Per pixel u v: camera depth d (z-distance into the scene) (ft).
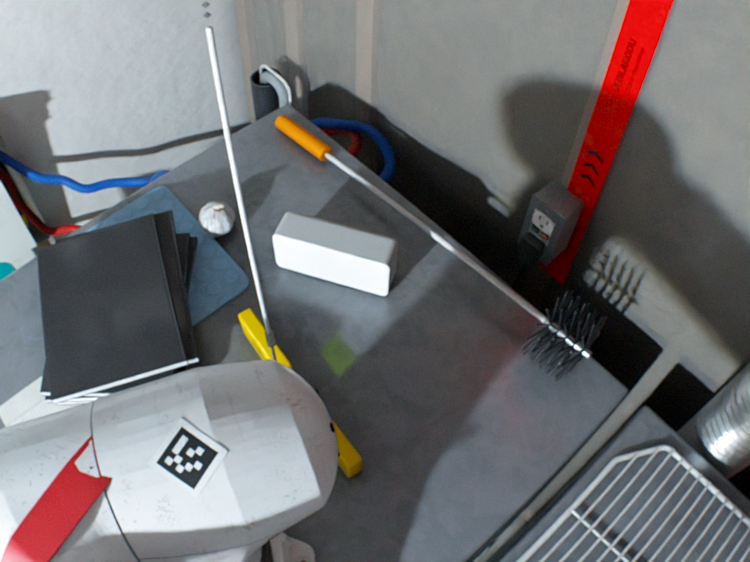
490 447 2.353
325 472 1.127
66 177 3.733
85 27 3.395
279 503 1.075
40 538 0.920
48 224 4.153
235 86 4.628
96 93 3.776
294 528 2.160
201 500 1.017
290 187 3.058
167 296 2.467
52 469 0.985
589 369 2.545
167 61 4.025
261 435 1.066
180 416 1.059
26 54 3.213
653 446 2.330
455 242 2.897
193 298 2.677
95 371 2.267
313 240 2.595
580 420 2.416
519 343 2.610
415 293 2.737
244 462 1.043
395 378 2.511
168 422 1.051
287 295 2.715
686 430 2.559
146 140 4.351
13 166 3.559
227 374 1.148
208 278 2.736
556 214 2.647
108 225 2.891
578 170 2.602
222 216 2.788
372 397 2.462
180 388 1.112
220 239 2.874
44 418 1.097
